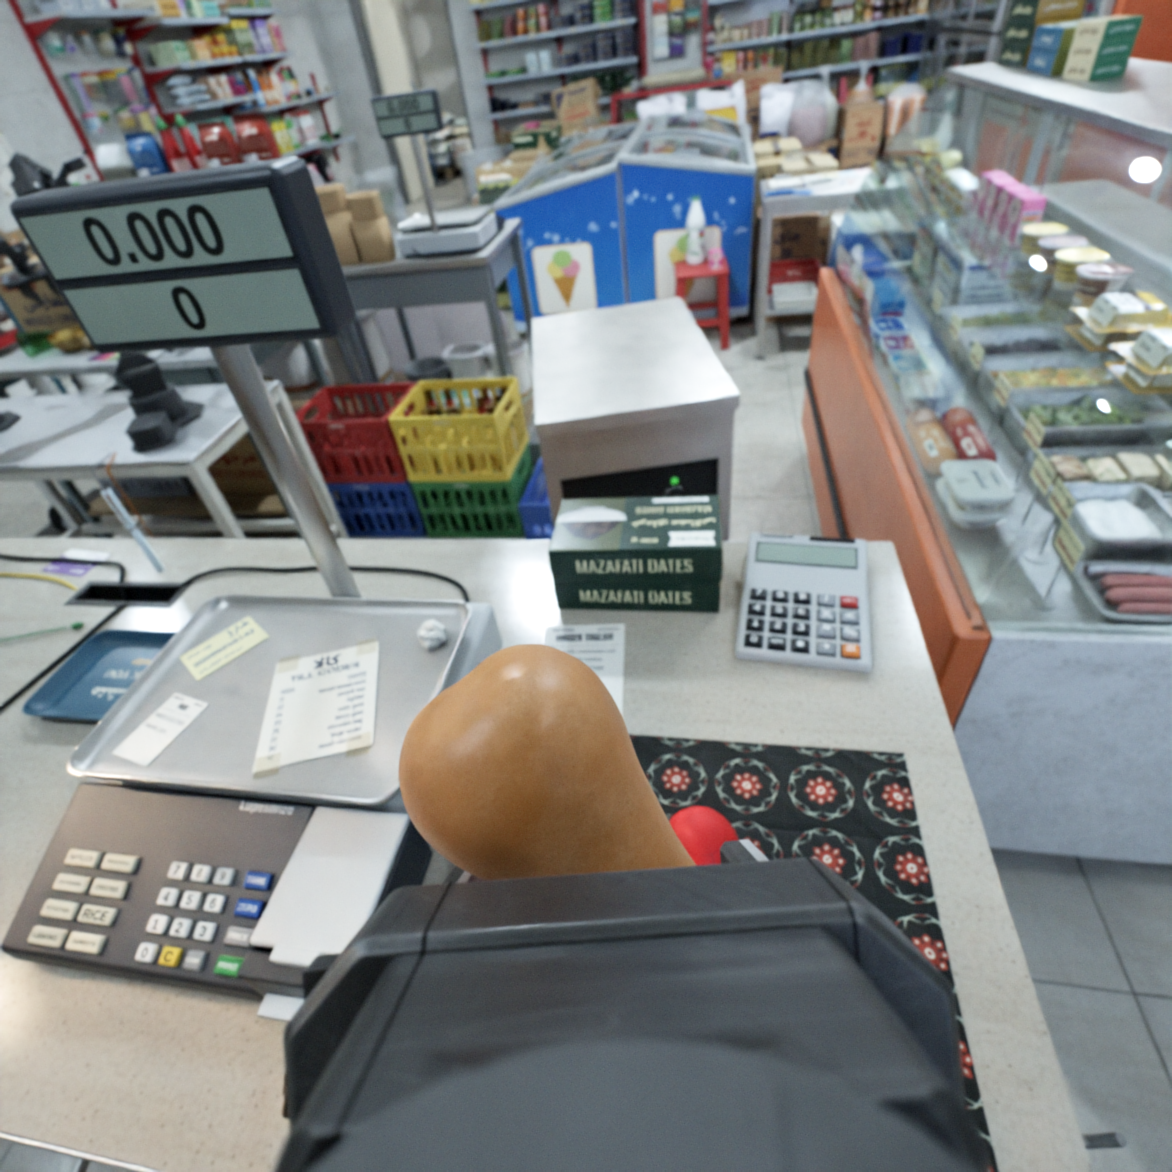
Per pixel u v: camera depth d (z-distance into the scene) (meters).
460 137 9.364
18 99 4.029
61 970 0.512
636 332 1.541
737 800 0.550
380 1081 0.082
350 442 2.371
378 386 2.440
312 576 0.872
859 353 1.681
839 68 6.378
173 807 0.535
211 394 1.949
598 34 6.515
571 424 1.246
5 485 3.353
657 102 5.591
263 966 0.431
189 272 0.456
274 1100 0.429
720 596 0.708
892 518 1.268
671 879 0.130
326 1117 0.077
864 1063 0.078
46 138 4.202
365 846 0.481
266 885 0.485
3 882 0.578
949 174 1.608
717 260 3.303
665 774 0.578
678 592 0.712
